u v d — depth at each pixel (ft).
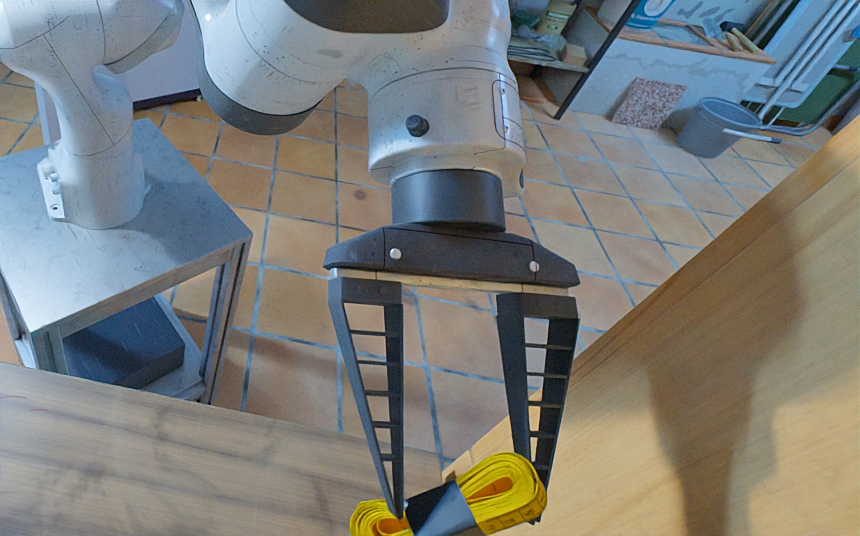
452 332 5.191
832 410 0.761
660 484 1.016
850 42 7.945
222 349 3.704
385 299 0.889
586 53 8.527
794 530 0.780
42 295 2.429
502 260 0.917
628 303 5.740
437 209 0.904
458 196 0.898
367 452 1.791
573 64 7.998
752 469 0.855
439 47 0.949
